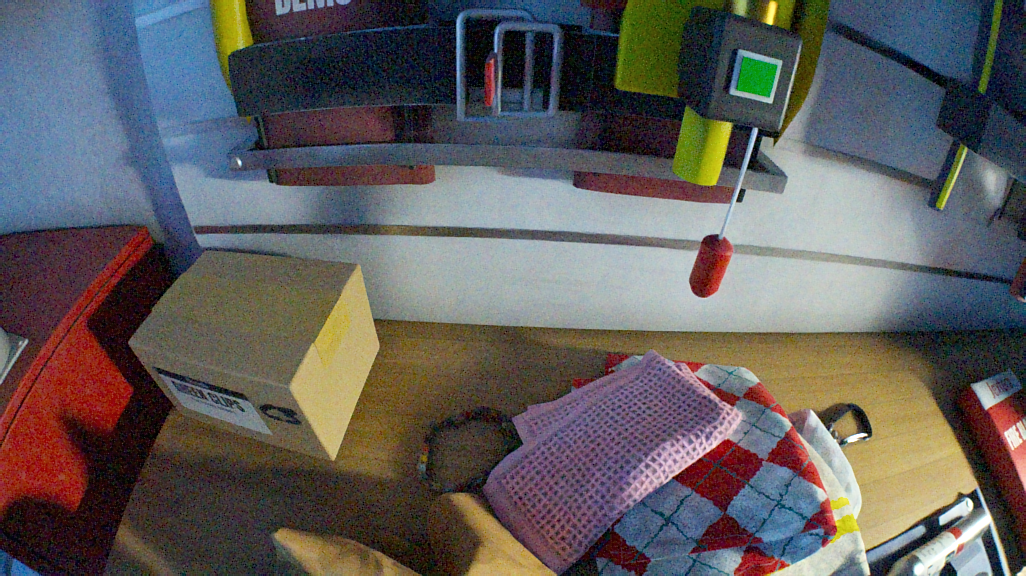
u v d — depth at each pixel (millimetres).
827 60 224
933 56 197
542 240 337
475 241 340
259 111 221
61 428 218
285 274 302
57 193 324
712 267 215
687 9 178
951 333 404
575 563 239
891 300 370
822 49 220
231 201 314
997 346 379
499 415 321
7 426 153
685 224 324
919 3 173
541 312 389
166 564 195
